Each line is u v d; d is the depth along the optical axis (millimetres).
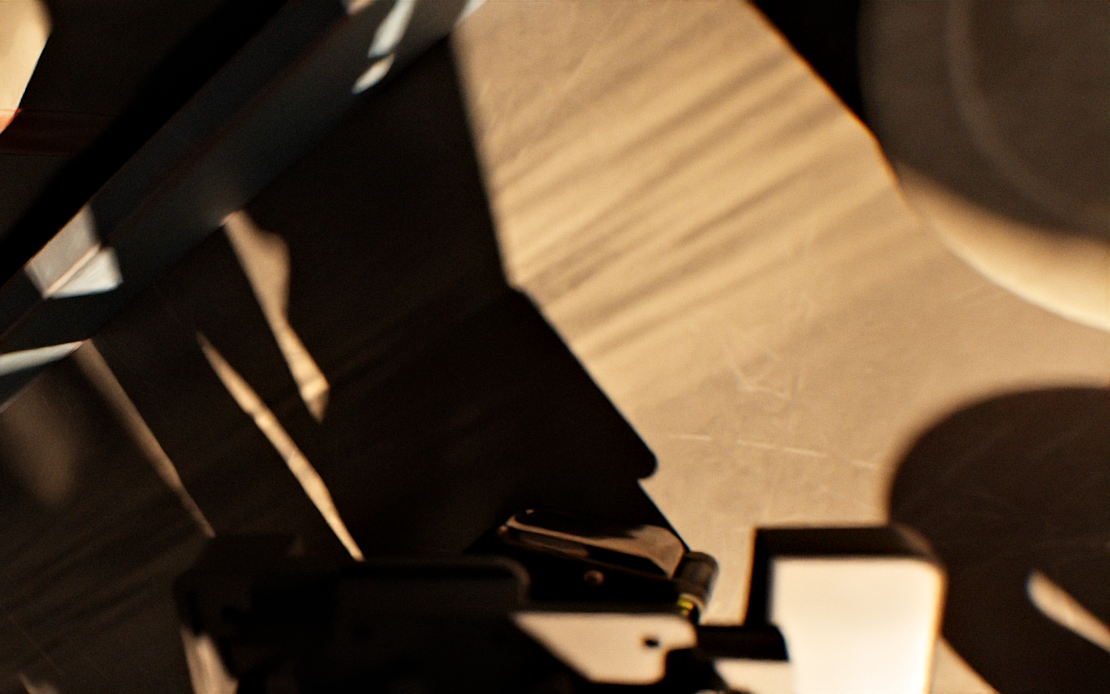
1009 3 133
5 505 407
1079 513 205
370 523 306
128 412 355
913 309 214
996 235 137
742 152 225
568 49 242
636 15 232
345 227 288
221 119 239
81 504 380
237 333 319
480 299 269
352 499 308
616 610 134
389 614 146
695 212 234
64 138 353
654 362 247
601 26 236
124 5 320
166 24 347
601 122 241
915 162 140
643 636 132
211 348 326
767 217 225
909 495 222
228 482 335
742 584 247
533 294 260
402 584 155
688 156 232
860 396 223
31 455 390
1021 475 209
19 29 303
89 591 389
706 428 243
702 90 227
